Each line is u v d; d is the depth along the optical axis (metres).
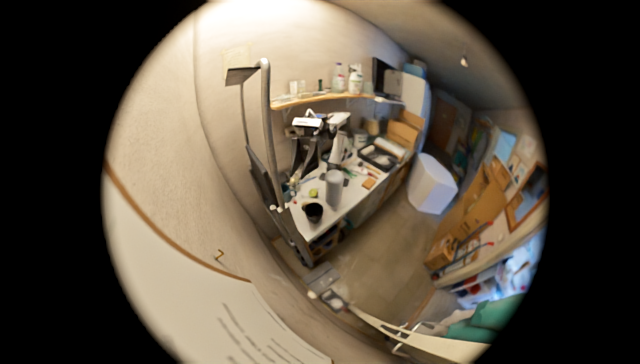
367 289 1.049
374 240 1.424
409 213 1.635
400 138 1.339
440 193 1.305
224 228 0.299
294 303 0.375
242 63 0.268
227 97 0.372
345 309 0.859
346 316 0.850
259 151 0.740
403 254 1.264
